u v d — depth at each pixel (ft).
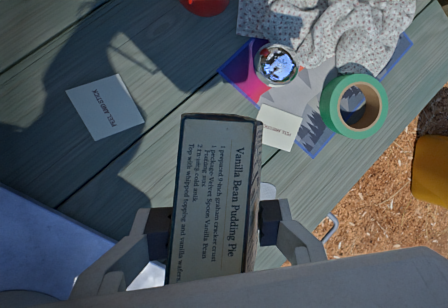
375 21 1.555
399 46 1.865
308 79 1.641
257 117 1.542
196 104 1.426
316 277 0.369
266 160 1.587
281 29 1.484
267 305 0.329
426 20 1.937
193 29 1.395
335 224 1.809
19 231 1.171
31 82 1.179
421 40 1.934
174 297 0.317
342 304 0.346
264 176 1.588
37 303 1.176
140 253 0.407
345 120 1.754
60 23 1.200
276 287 0.348
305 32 1.586
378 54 1.686
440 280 0.401
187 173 0.428
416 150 4.308
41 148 1.208
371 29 1.455
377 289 0.371
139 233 0.408
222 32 1.447
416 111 1.964
